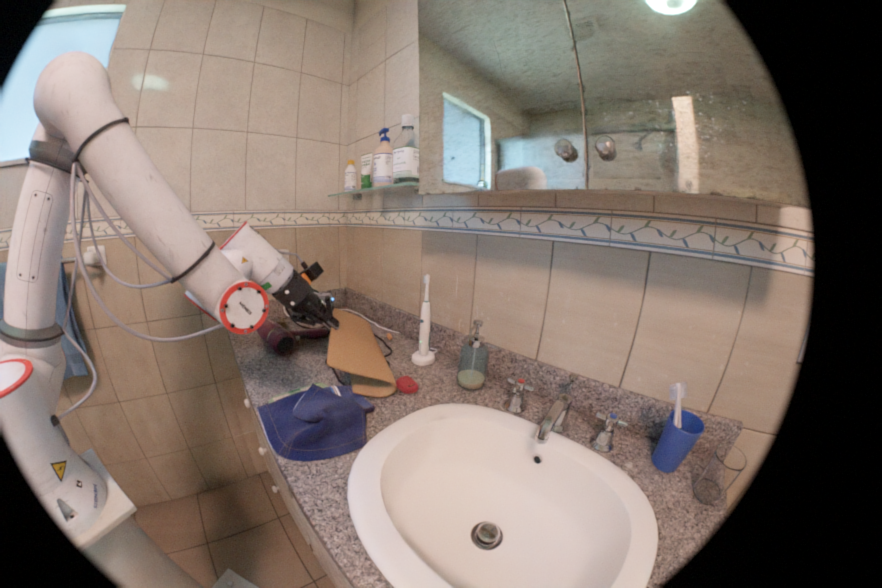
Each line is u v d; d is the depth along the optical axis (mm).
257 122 863
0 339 122
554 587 180
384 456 383
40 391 135
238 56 756
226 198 842
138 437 655
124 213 221
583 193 447
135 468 627
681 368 304
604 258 429
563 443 368
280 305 1011
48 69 104
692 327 294
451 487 426
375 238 1017
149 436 686
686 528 122
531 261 556
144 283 687
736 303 227
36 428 106
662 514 168
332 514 275
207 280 306
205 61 686
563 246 495
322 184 1081
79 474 142
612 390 399
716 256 258
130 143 207
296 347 788
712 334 262
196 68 673
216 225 832
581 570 187
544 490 355
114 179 198
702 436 235
